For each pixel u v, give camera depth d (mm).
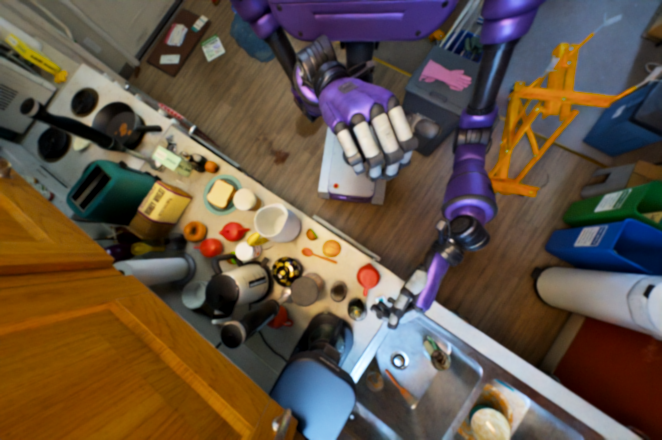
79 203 745
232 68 2055
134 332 290
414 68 1813
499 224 1575
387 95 342
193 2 2221
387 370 878
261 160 1893
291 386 456
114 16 1901
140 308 323
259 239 733
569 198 1536
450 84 1167
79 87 1066
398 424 743
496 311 1508
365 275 699
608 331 1231
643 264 1231
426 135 341
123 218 840
